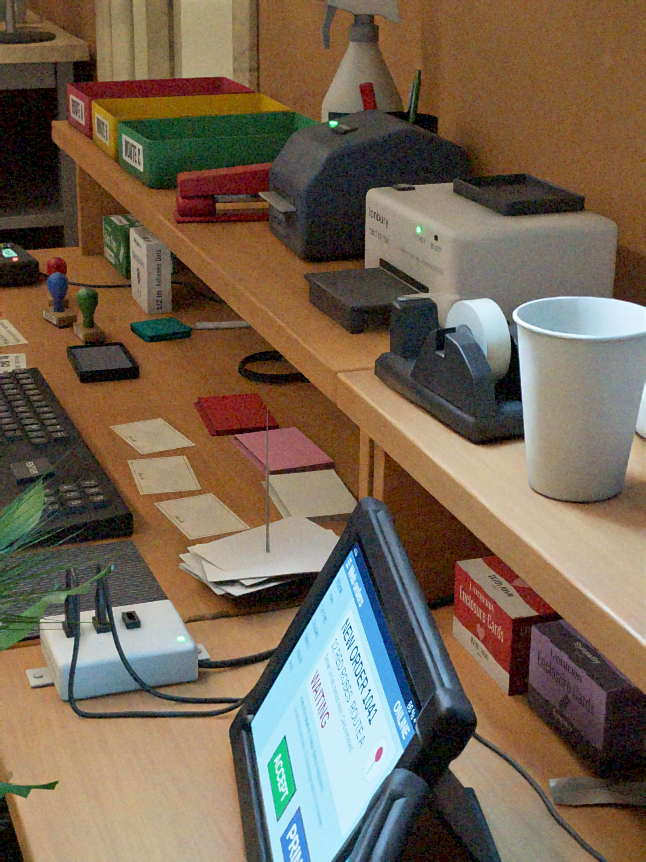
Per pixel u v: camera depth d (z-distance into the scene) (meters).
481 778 1.037
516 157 1.640
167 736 1.083
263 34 2.397
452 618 1.250
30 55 3.491
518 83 1.618
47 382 1.780
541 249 1.288
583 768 1.049
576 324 1.007
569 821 0.993
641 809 1.005
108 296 2.114
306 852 0.863
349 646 0.939
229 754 1.062
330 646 0.968
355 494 1.484
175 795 1.016
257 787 0.981
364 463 1.264
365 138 1.499
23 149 4.688
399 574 0.916
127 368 1.786
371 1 1.737
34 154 4.510
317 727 0.930
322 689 0.949
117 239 2.212
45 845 0.965
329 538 1.321
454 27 1.749
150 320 1.975
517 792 1.022
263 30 2.395
